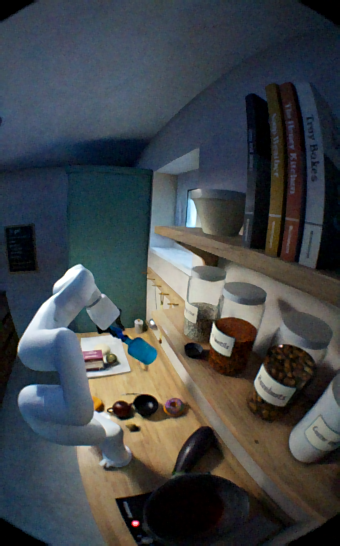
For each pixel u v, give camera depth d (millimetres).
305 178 156
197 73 433
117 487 342
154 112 791
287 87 121
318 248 153
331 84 125
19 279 1901
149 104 704
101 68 381
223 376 378
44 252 1965
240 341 352
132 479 393
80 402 248
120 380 947
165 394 879
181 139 779
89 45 235
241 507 182
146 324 1470
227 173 526
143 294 1455
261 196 232
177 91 579
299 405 259
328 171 130
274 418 234
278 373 230
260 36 158
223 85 434
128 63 375
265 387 244
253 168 221
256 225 242
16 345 1917
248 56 274
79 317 1302
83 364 310
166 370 1062
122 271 1338
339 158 139
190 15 134
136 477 405
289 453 159
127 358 1138
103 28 168
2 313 1681
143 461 487
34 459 683
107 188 1131
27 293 1989
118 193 1169
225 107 463
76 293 436
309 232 161
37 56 192
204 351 469
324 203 139
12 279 1857
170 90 573
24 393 241
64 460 809
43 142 999
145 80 496
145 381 962
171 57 348
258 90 318
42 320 334
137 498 302
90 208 1128
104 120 852
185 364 428
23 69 222
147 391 891
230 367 371
